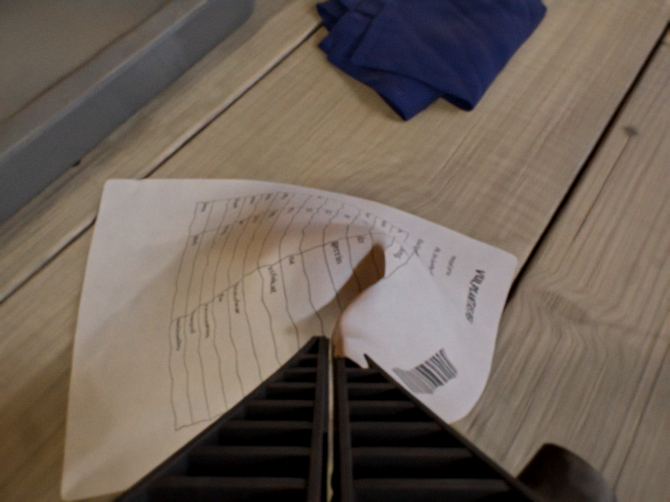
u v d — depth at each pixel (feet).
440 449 0.291
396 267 0.535
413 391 0.446
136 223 0.813
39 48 1.006
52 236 0.802
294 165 0.886
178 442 0.601
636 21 1.109
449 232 0.816
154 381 0.645
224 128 0.927
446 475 0.289
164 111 0.944
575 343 0.728
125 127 0.922
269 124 0.934
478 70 0.937
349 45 1.003
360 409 0.346
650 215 0.845
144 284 0.742
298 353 0.444
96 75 0.755
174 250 0.768
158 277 0.741
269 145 0.908
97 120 0.846
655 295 0.769
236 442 0.319
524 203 0.854
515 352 0.719
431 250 0.780
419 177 0.878
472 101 0.921
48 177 0.824
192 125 0.927
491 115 0.956
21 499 0.614
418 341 0.535
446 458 0.286
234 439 0.318
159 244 0.784
